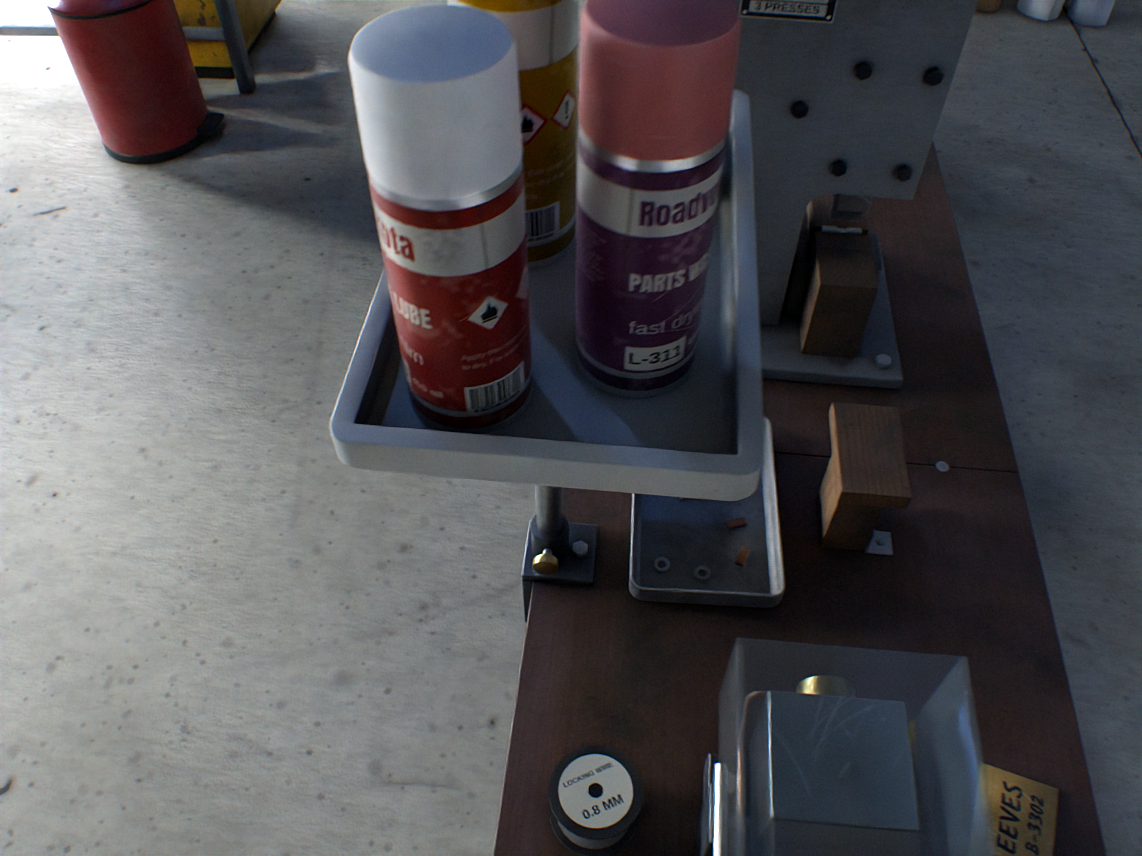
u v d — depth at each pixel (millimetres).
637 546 822
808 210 976
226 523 1726
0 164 2461
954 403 936
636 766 703
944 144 2523
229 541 1701
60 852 1348
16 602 1616
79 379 1956
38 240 2253
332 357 1998
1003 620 781
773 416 924
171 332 2046
